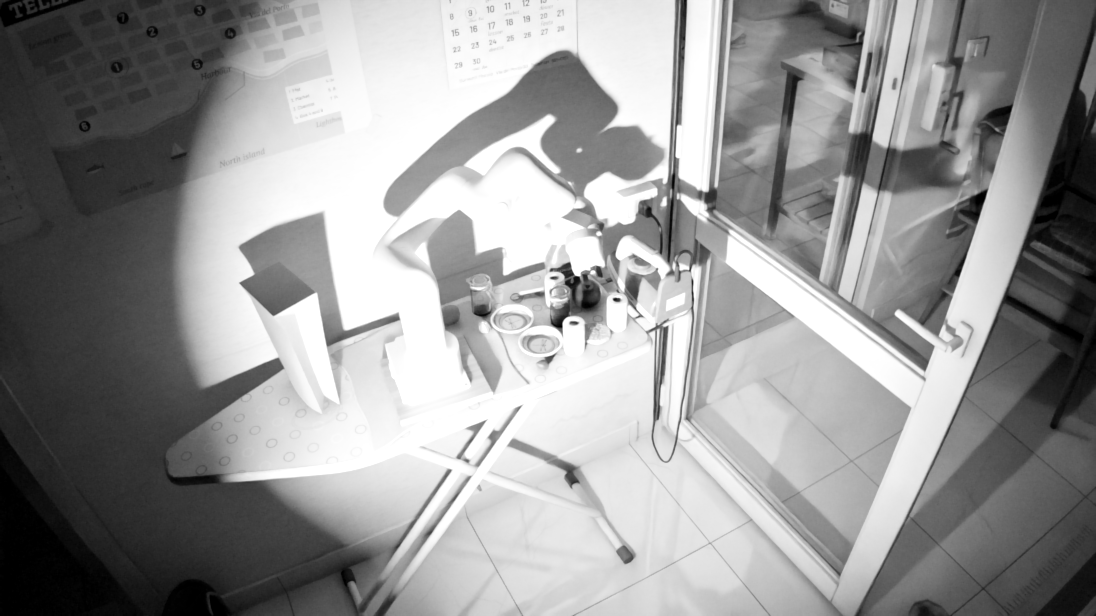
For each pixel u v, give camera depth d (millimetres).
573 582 2090
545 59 1542
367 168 1489
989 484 2262
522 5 1446
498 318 1666
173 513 1717
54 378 1371
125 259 1326
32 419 1388
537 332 1622
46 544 2176
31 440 1400
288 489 1866
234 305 1505
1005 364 2696
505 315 1677
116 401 1476
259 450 1395
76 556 1727
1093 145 2807
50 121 1118
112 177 1230
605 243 1937
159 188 1289
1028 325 2440
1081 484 2221
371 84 1393
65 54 1074
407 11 1345
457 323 1676
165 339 1462
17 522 2241
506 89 1545
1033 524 2122
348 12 1289
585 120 1689
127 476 1590
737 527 2211
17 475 1518
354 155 1459
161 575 1806
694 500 2299
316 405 1455
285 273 1373
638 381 2339
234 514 1820
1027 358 2715
